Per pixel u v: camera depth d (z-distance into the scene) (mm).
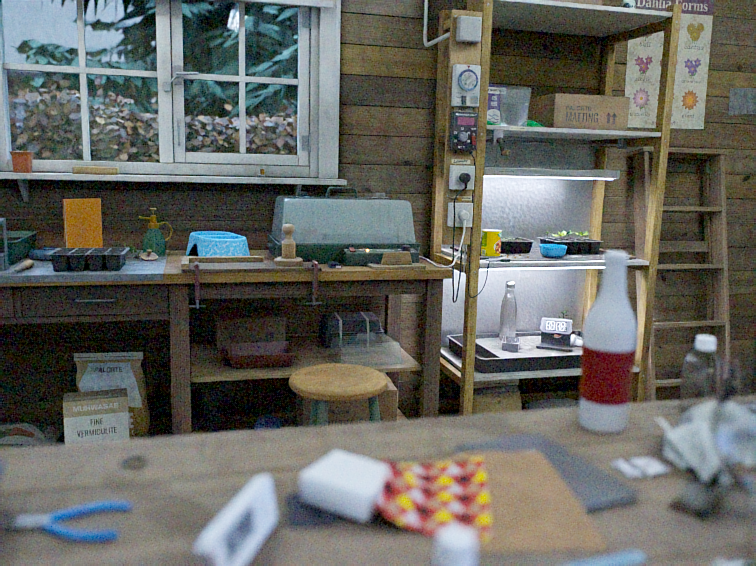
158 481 894
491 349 2874
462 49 2412
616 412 1086
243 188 2763
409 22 2819
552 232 3130
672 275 3351
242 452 988
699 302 3418
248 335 2656
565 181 3103
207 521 797
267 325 2671
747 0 3199
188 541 753
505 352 2833
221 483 892
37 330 2657
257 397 2926
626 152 3173
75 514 799
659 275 3332
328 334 2696
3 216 2559
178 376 2256
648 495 889
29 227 2589
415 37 2836
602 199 3120
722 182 3173
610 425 1090
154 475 909
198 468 933
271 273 2247
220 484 889
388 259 2374
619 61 3087
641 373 2837
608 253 1076
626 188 3206
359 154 2859
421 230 2985
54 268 2129
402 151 2903
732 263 3428
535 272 3143
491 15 2420
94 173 2508
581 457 1002
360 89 2814
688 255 3354
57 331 2676
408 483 852
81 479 892
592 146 2855
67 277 2089
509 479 892
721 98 3252
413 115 2890
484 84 2456
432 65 2874
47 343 2674
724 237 3169
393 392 2631
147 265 2305
